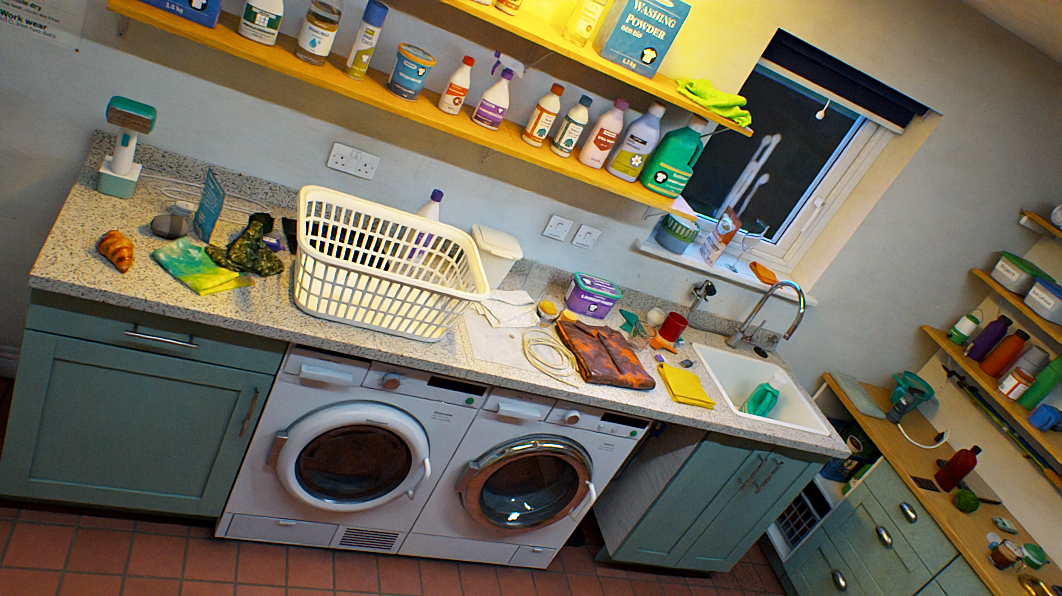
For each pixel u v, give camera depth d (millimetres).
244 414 2150
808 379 3549
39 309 1819
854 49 2581
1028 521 3118
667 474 2833
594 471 2651
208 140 2259
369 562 2613
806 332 3356
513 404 2361
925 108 2882
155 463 2190
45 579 2096
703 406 2614
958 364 3539
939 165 2969
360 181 2448
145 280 1861
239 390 2097
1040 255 3329
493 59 2314
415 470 2370
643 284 2977
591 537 3213
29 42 2003
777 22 2458
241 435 2135
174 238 2023
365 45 2047
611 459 2634
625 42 2201
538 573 2920
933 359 3655
